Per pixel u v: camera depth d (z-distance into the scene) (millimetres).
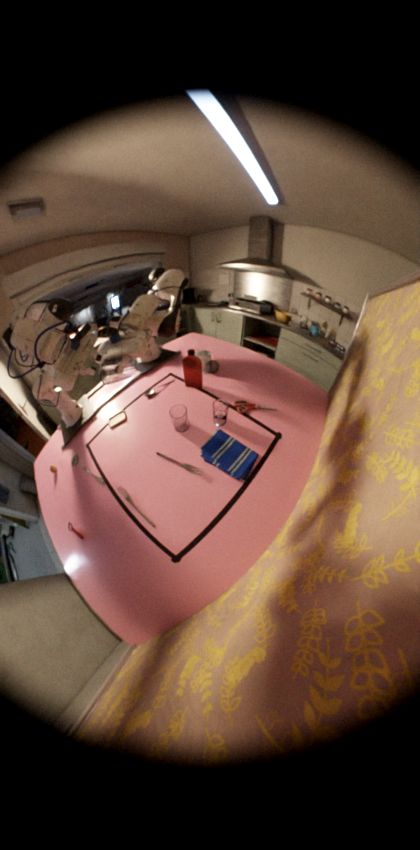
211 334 1925
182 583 292
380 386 173
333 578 68
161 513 449
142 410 698
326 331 1189
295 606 69
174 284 364
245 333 1669
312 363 1292
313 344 1120
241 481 517
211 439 604
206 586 288
